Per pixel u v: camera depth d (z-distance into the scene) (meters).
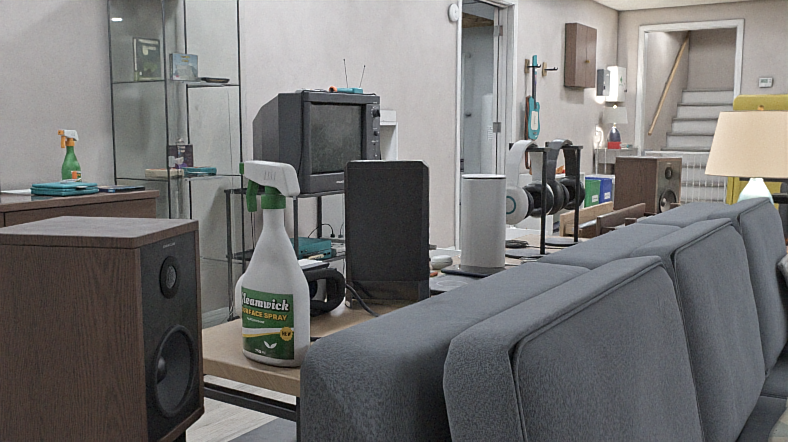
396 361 0.803
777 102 6.291
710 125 9.780
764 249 1.940
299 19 4.155
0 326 0.809
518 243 2.067
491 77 10.372
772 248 2.024
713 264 1.447
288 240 1.024
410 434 0.802
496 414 0.734
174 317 0.858
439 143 5.526
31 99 2.899
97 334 0.787
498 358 0.737
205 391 1.083
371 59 4.746
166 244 0.836
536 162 1.933
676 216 2.040
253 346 1.033
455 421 0.761
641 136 8.798
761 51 8.013
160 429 0.832
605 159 8.268
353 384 0.811
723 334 1.405
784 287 2.107
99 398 0.796
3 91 2.806
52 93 2.970
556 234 6.883
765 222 2.026
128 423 0.793
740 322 1.551
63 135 2.871
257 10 3.881
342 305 1.367
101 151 3.173
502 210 1.688
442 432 0.845
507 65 6.487
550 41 7.136
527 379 0.742
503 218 1.693
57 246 0.785
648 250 1.324
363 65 4.679
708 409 1.294
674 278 1.281
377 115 3.776
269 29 3.964
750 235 1.855
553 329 0.823
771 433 1.318
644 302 1.036
